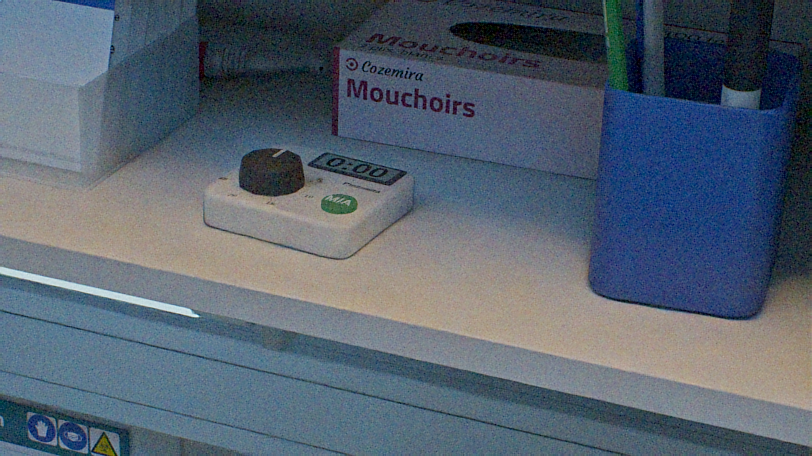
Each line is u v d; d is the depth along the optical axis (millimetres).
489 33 1082
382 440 1217
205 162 978
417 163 986
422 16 1040
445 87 981
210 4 1168
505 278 873
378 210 899
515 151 982
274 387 1232
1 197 931
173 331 1243
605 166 830
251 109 1044
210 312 869
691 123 808
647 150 819
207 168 971
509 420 1175
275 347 953
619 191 830
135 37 973
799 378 800
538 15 1049
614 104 816
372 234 899
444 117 988
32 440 1393
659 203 827
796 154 1015
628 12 1071
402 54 986
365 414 1214
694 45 872
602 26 1036
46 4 948
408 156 994
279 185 898
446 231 915
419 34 1014
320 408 1225
